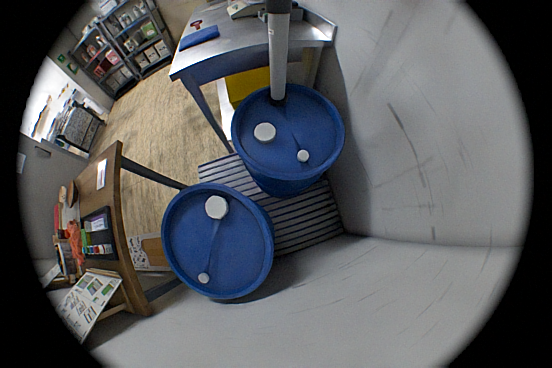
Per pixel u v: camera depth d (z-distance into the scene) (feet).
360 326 0.521
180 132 4.382
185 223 1.571
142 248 2.666
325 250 2.568
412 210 1.200
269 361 0.413
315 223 3.692
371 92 1.353
